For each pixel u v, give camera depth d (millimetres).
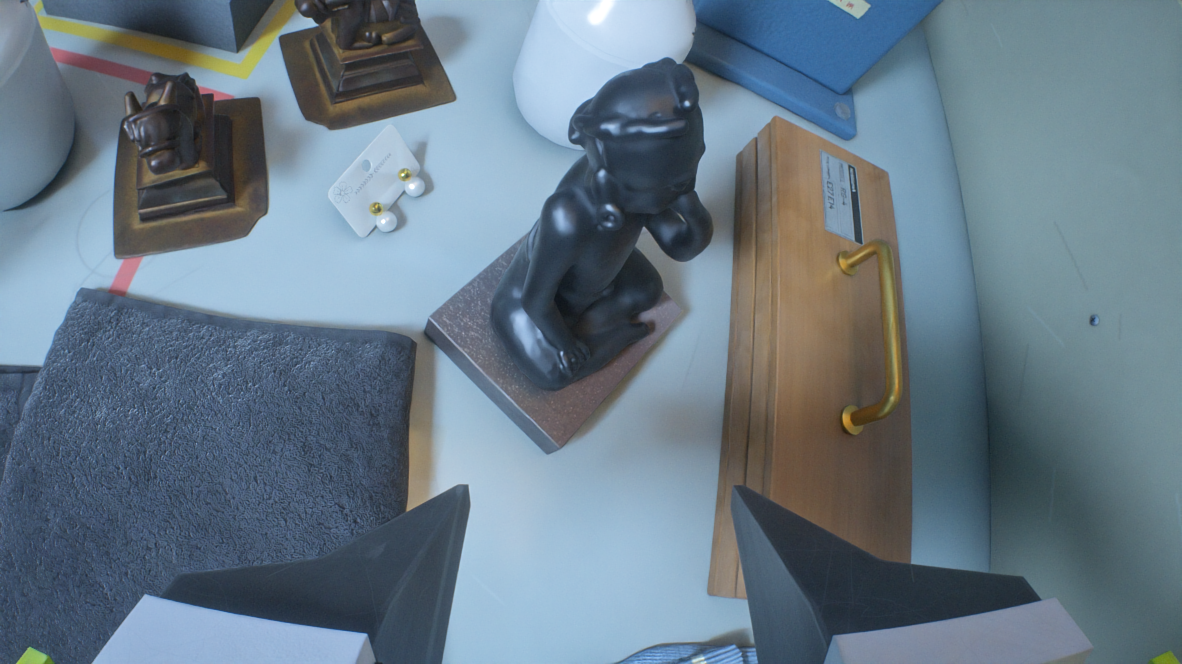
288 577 81
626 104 151
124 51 250
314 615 73
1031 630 63
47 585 147
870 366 295
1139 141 303
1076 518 294
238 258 244
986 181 448
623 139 153
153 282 226
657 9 244
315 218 264
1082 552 281
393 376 233
